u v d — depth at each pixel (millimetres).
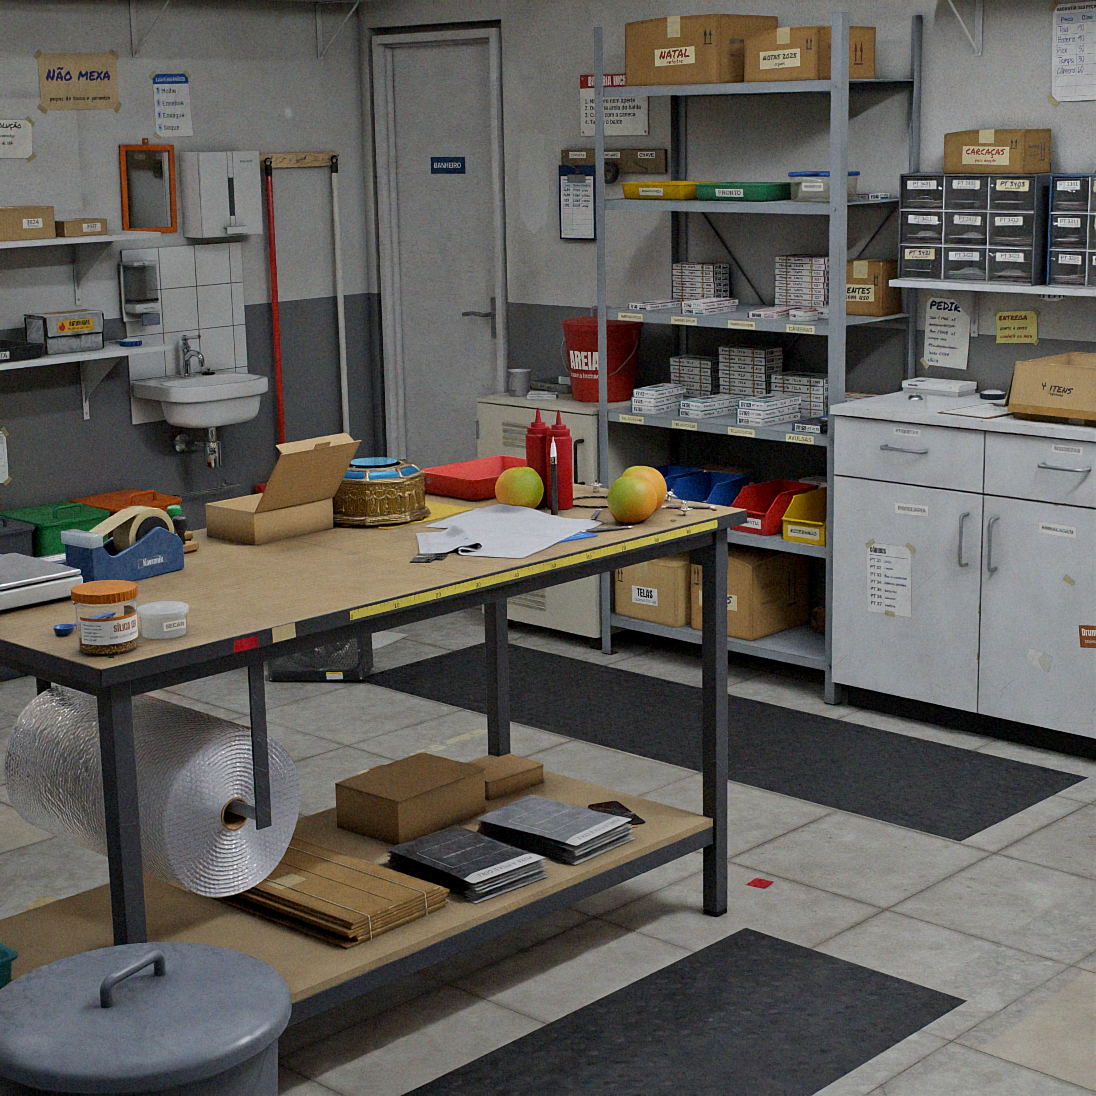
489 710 4720
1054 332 5603
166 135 6827
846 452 5627
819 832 4825
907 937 4201
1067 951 4116
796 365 6244
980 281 5559
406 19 7193
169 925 3765
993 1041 3725
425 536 3944
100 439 6796
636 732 5623
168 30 6778
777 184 5811
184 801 3352
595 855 4070
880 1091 3543
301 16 7181
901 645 5607
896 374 5992
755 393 6220
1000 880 4502
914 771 5244
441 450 7535
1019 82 5550
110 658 3097
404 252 7494
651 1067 3643
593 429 6321
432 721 5779
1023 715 5368
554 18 6701
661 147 6474
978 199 5690
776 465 6364
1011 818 4893
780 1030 3780
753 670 6241
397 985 4018
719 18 5804
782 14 6061
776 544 5910
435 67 7216
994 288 5495
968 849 4694
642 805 4369
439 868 3909
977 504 5358
